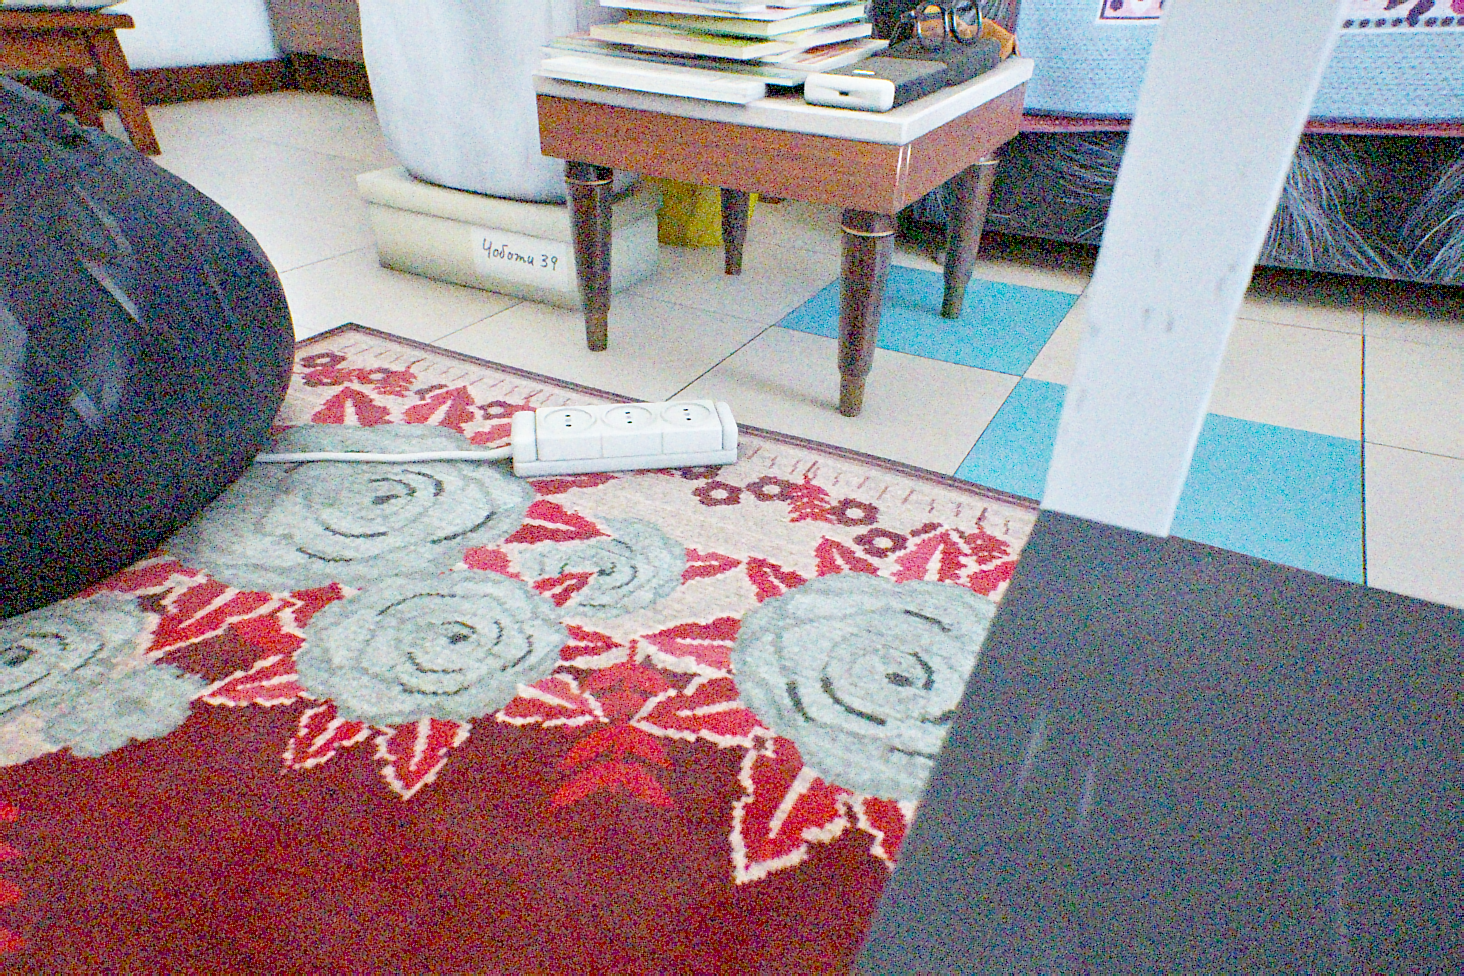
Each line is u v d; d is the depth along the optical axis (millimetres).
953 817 247
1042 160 1282
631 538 763
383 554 736
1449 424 991
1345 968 222
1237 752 272
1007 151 1297
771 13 867
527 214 1166
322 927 478
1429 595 749
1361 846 249
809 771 563
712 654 647
